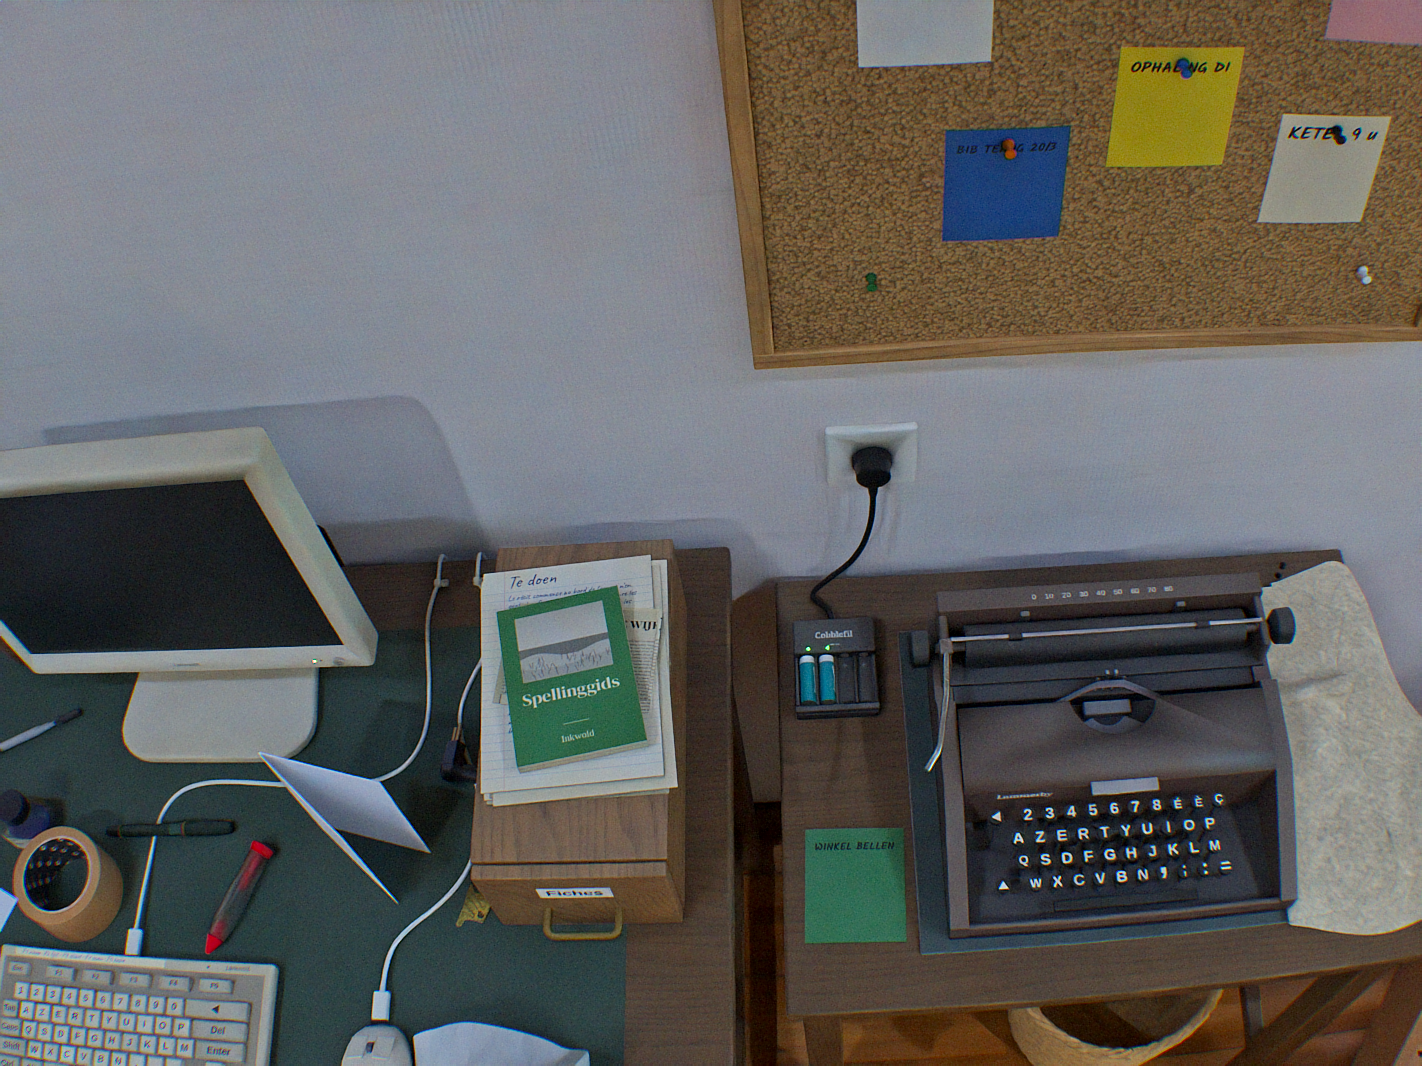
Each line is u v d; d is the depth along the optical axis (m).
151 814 1.253
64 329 1.127
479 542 1.400
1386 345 1.142
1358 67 0.881
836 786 1.285
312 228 1.041
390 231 1.047
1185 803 1.200
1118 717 1.222
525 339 1.151
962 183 0.990
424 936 1.164
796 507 1.350
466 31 0.894
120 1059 1.089
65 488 1.009
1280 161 0.959
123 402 1.211
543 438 1.261
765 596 1.484
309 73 0.917
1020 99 0.926
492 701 1.140
